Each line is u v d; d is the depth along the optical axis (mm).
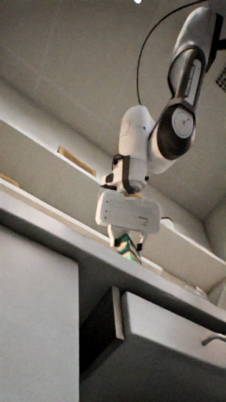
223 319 637
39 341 359
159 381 625
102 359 524
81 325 625
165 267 1845
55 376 347
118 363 559
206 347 575
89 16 1710
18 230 439
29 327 361
